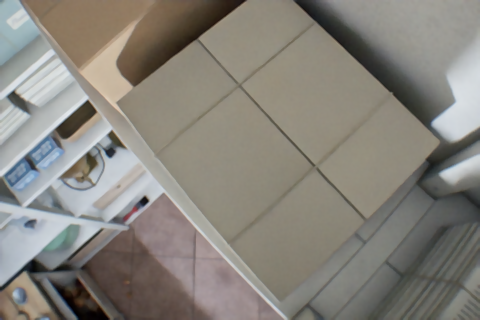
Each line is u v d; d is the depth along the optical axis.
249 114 0.498
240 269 0.577
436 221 0.601
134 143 0.661
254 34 0.544
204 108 0.501
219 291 2.474
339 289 0.562
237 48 0.535
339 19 0.571
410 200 0.617
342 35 0.595
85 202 1.881
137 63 0.550
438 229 0.596
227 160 0.474
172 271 2.528
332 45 0.536
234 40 0.540
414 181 0.630
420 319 0.402
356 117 0.495
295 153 0.477
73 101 1.275
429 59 0.470
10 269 1.718
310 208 0.449
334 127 0.490
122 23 0.484
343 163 0.471
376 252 0.584
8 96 1.180
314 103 0.503
